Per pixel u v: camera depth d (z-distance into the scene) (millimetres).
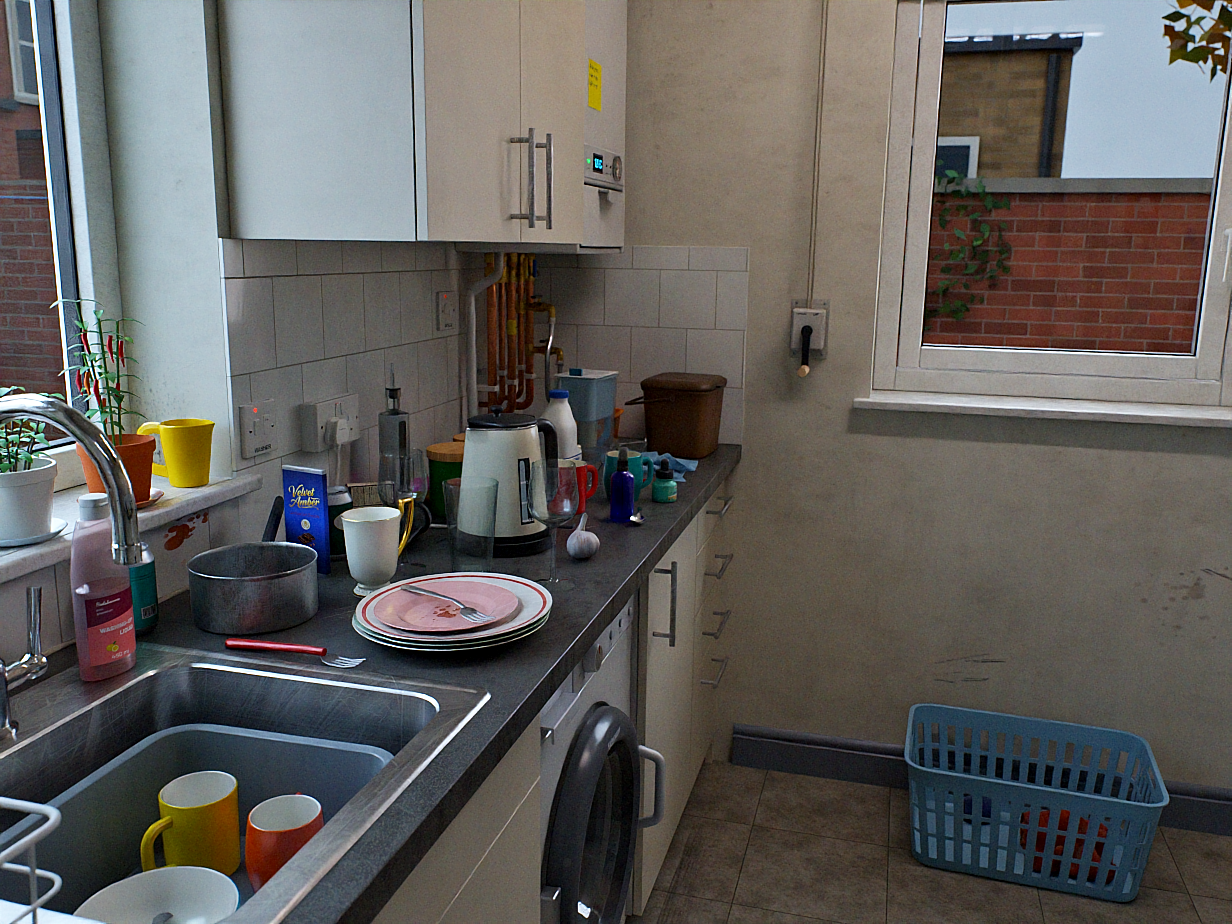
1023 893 2341
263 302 1675
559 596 1529
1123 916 2265
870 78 2483
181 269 1591
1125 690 2599
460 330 2432
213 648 1314
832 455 2680
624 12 2516
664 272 2696
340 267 1896
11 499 1240
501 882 1258
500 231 1774
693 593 2403
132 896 1010
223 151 1564
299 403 1796
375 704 1202
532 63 1866
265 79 1526
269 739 1176
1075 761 2605
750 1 2521
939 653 2706
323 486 1566
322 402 1808
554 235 2046
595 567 1670
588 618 1441
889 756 2781
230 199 1580
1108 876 2356
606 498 2130
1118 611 2567
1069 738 2604
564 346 2807
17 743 1055
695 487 2239
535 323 2817
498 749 1106
